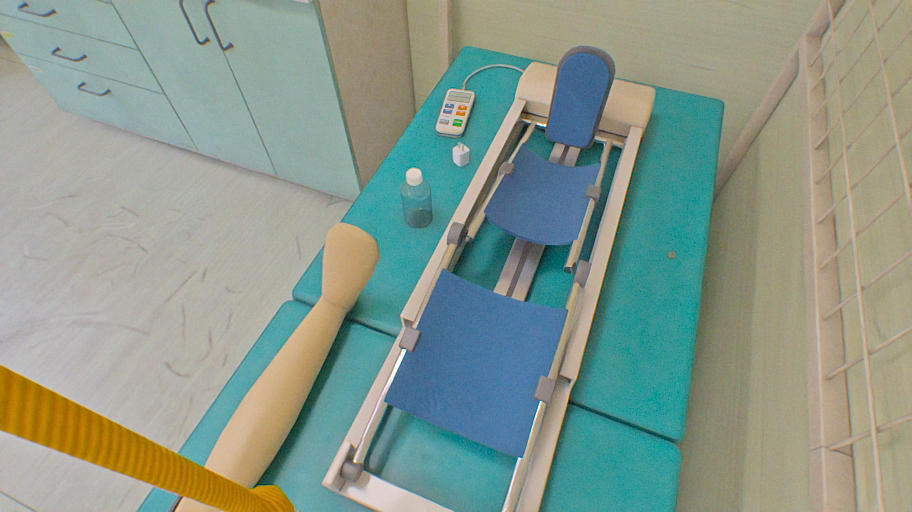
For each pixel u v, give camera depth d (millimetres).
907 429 527
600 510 698
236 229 1812
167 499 710
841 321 702
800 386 760
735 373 1017
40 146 2094
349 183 1686
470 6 1518
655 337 859
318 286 927
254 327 1569
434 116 1225
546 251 972
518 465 644
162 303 1625
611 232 888
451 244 802
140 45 1537
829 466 586
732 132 1509
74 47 1685
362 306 900
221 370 1483
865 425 592
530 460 713
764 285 1016
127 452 73
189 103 1681
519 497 687
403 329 818
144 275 1692
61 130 2156
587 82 966
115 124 2002
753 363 949
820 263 762
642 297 907
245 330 1563
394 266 953
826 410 626
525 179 975
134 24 1469
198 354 1515
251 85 1481
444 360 743
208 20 1281
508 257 934
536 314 760
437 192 1070
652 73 1462
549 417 729
